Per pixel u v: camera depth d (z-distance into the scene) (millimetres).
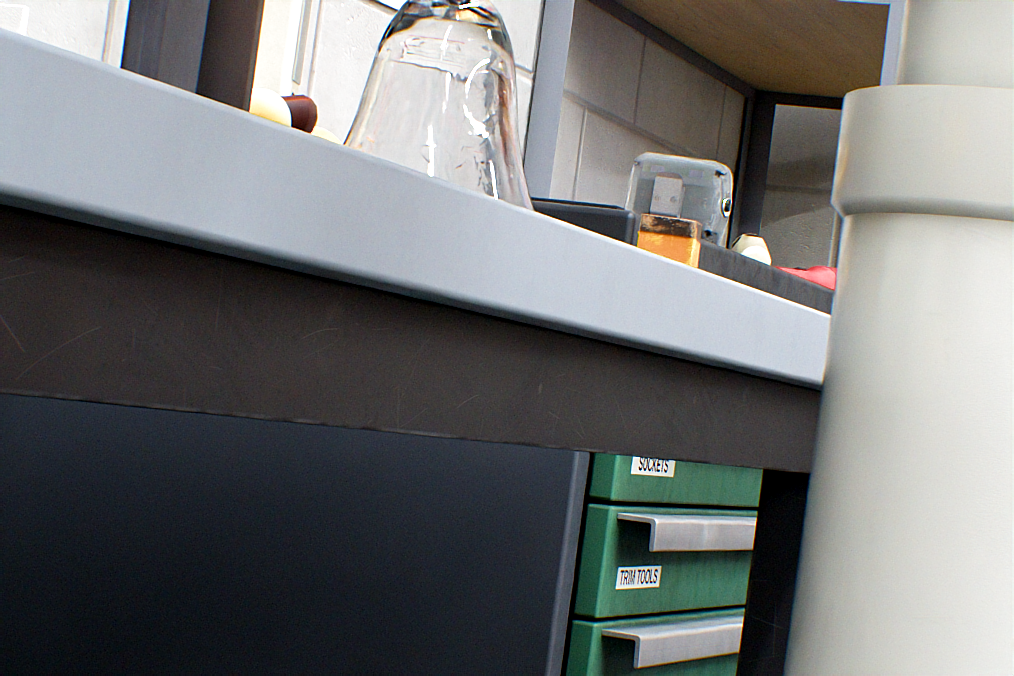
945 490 694
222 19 1040
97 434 2035
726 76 3901
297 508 1974
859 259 726
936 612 692
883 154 714
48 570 2042
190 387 819
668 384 1294
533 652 1905
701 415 1354
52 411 2050
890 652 698
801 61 3691
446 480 1936
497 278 984
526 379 1103
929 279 702
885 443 706
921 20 730
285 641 1971
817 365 1464
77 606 2031
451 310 1016
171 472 2011
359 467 1960
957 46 715
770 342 1364
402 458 1949
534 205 1922
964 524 691
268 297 864
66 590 2035
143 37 869
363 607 1951
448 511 1934
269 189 795
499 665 1913
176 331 806
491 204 969
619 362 1217
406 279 903
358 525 1957
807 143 4098
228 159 768
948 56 717
